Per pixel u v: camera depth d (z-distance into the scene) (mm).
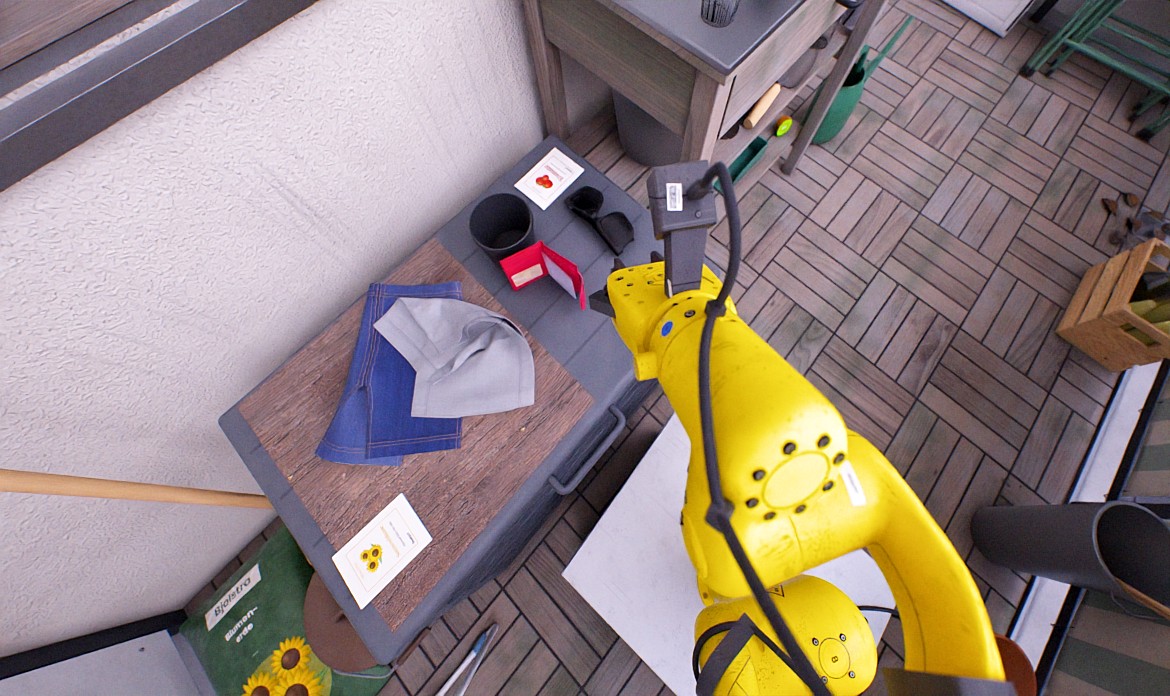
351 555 510
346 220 679
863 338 1195
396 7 546
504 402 575
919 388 1145
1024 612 955
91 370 530
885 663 928
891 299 1238
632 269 360
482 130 784
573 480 561
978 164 1413
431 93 658
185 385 639
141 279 512
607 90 1008
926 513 208
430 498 536
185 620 947
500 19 672
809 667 127
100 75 373
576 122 991
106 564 728
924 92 1528
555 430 566
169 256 520
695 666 371
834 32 1001
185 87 438
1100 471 1076
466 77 689
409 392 579
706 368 190
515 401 576
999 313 1223
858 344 1189
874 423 1114
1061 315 1221
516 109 818
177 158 469
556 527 1022
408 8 558
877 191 1373
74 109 366
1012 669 825
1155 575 762
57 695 694
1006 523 927
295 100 522
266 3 419
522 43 734
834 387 1145
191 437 704
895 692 206
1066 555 790
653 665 597
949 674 166
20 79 356
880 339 1194
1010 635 941
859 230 1321
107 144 420
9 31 344
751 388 187
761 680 332
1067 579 813
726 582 222
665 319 271
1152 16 1452
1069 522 796
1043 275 1269
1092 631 813
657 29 479
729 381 197
